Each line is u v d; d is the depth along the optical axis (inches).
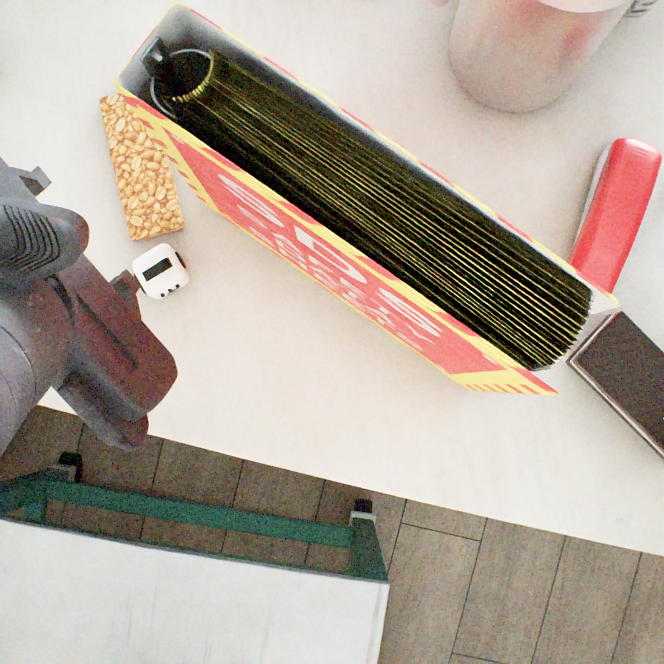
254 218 24.51
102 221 30.62
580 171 30.68
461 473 30.18
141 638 36.87
